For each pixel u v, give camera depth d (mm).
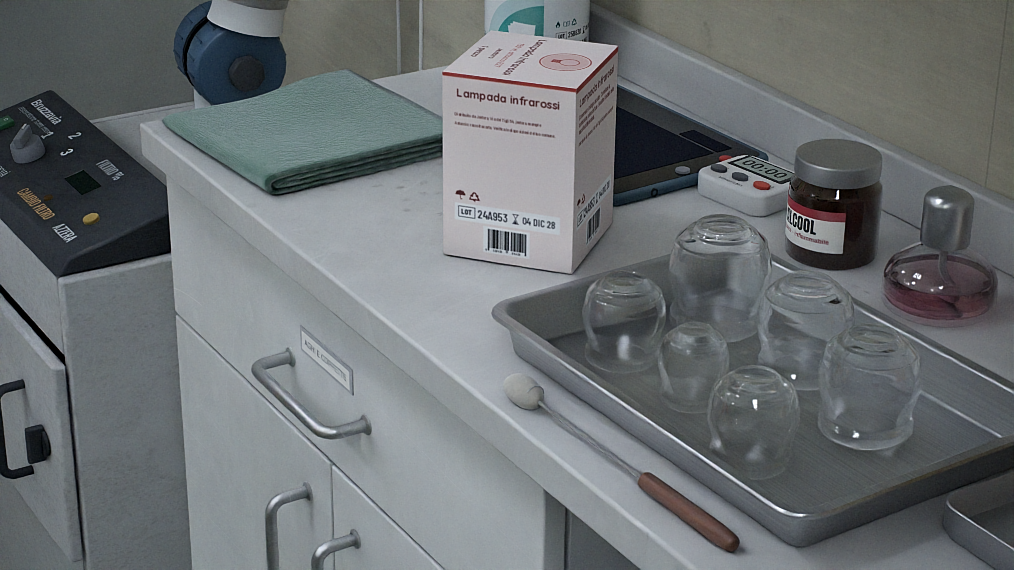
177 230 1765
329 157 1612
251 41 2089
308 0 2427
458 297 1424
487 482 1353
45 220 1988
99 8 2405
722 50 1731
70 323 1930
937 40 1498
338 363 1521
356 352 1492
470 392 1301
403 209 1565
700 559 1122
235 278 1670
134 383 1992
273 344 1629
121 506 2038
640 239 1518
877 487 1132
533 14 1786
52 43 2390
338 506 1585
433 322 1387
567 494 1219
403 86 1821
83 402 1970
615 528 1178
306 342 1565
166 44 2468
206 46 2075
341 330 1506
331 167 1605
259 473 1720
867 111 1584
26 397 2043
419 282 1445
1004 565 1104
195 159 1656
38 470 2064
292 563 1699
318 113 1714
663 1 1791
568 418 1266
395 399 1450
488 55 1458
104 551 2047
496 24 1807
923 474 1145
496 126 1429
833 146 1480
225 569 1849
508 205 1451
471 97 1427
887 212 1566
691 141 1678
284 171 1584
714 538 1130
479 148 1441
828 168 1441
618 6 1854
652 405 1280
